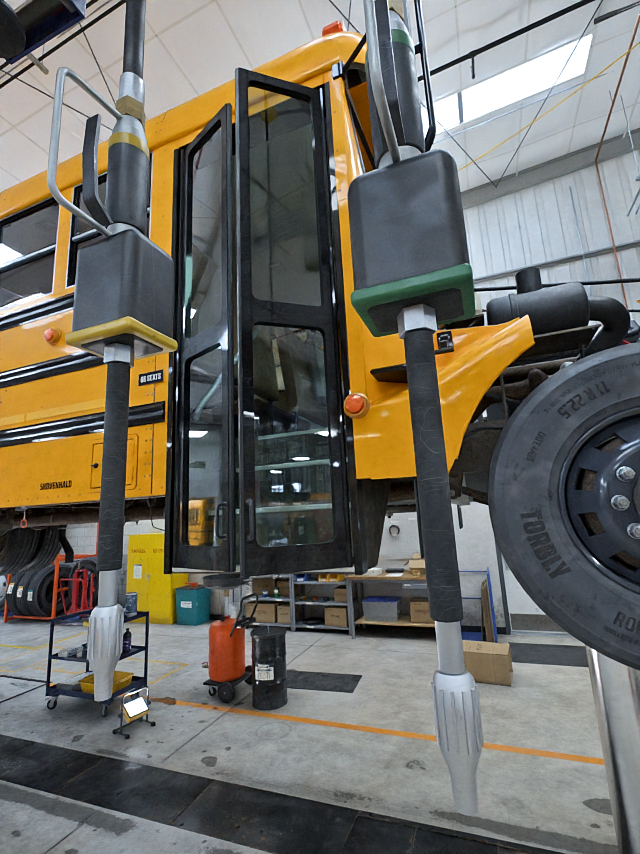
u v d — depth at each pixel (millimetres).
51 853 2443
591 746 3238
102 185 3063
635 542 1239
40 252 2508
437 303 298
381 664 5203
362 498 1576
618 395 1351
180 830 2574
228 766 3216
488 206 7336
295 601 6996
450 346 1700
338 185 1778
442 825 2508
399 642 6037
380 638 6273
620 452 1299
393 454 1503
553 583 1324
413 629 6633
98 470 2014
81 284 412
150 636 7028
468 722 244
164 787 3001
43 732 3900
